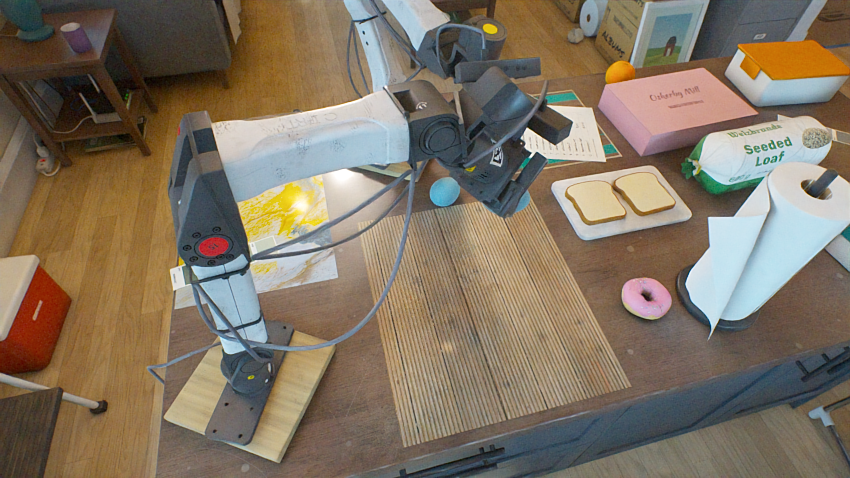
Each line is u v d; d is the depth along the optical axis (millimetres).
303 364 776
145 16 2370
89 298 1894
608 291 908
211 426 701
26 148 2267
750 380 1147
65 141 2480
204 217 427
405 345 823
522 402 766
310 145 447
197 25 2467
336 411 748
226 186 413
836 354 1176
